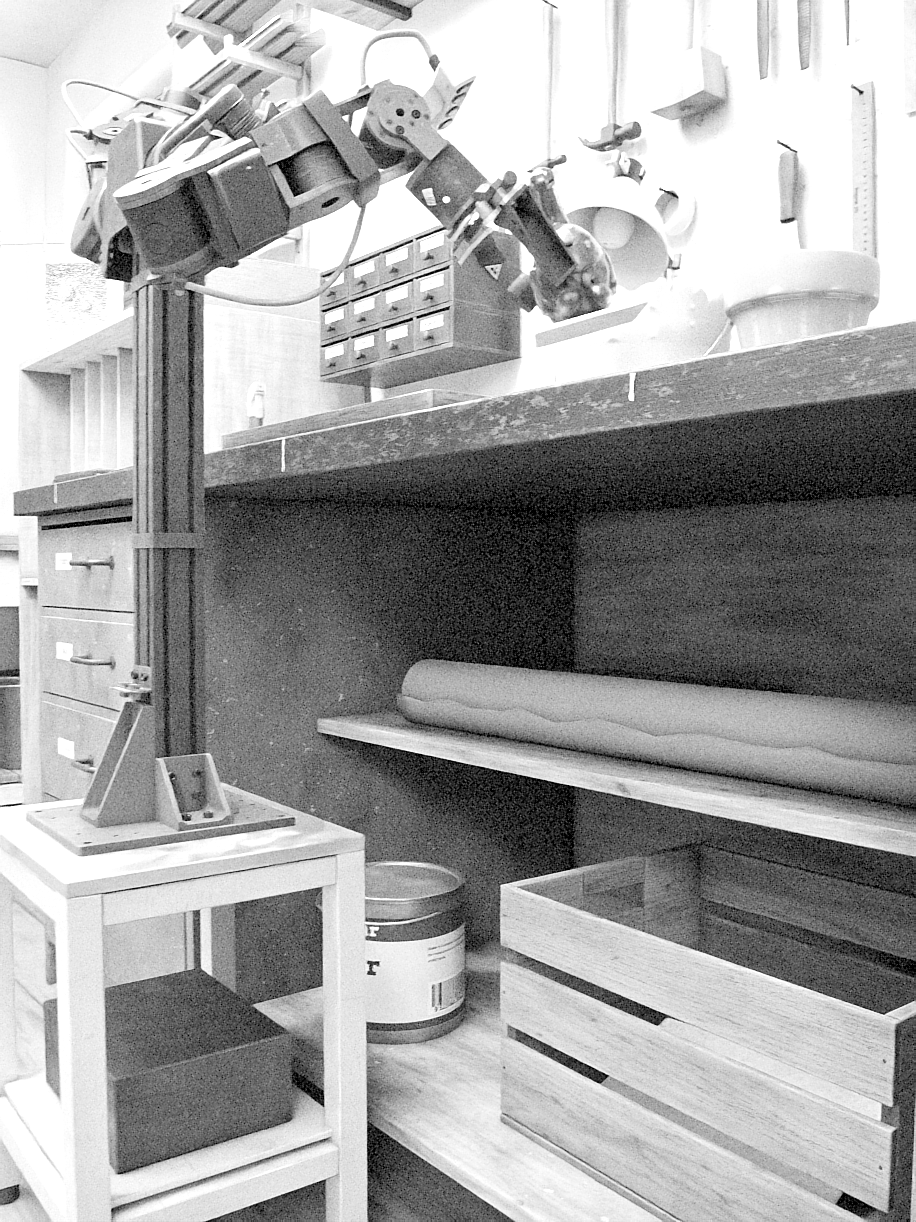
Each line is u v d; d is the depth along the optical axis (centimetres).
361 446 108.0
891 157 144.8
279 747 156.6
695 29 169.9
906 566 143.8
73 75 397.8
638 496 149.7
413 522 170.6
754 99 161.7
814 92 153.6
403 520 169.4
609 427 82.0
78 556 179.7
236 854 108.4
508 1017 119.5
